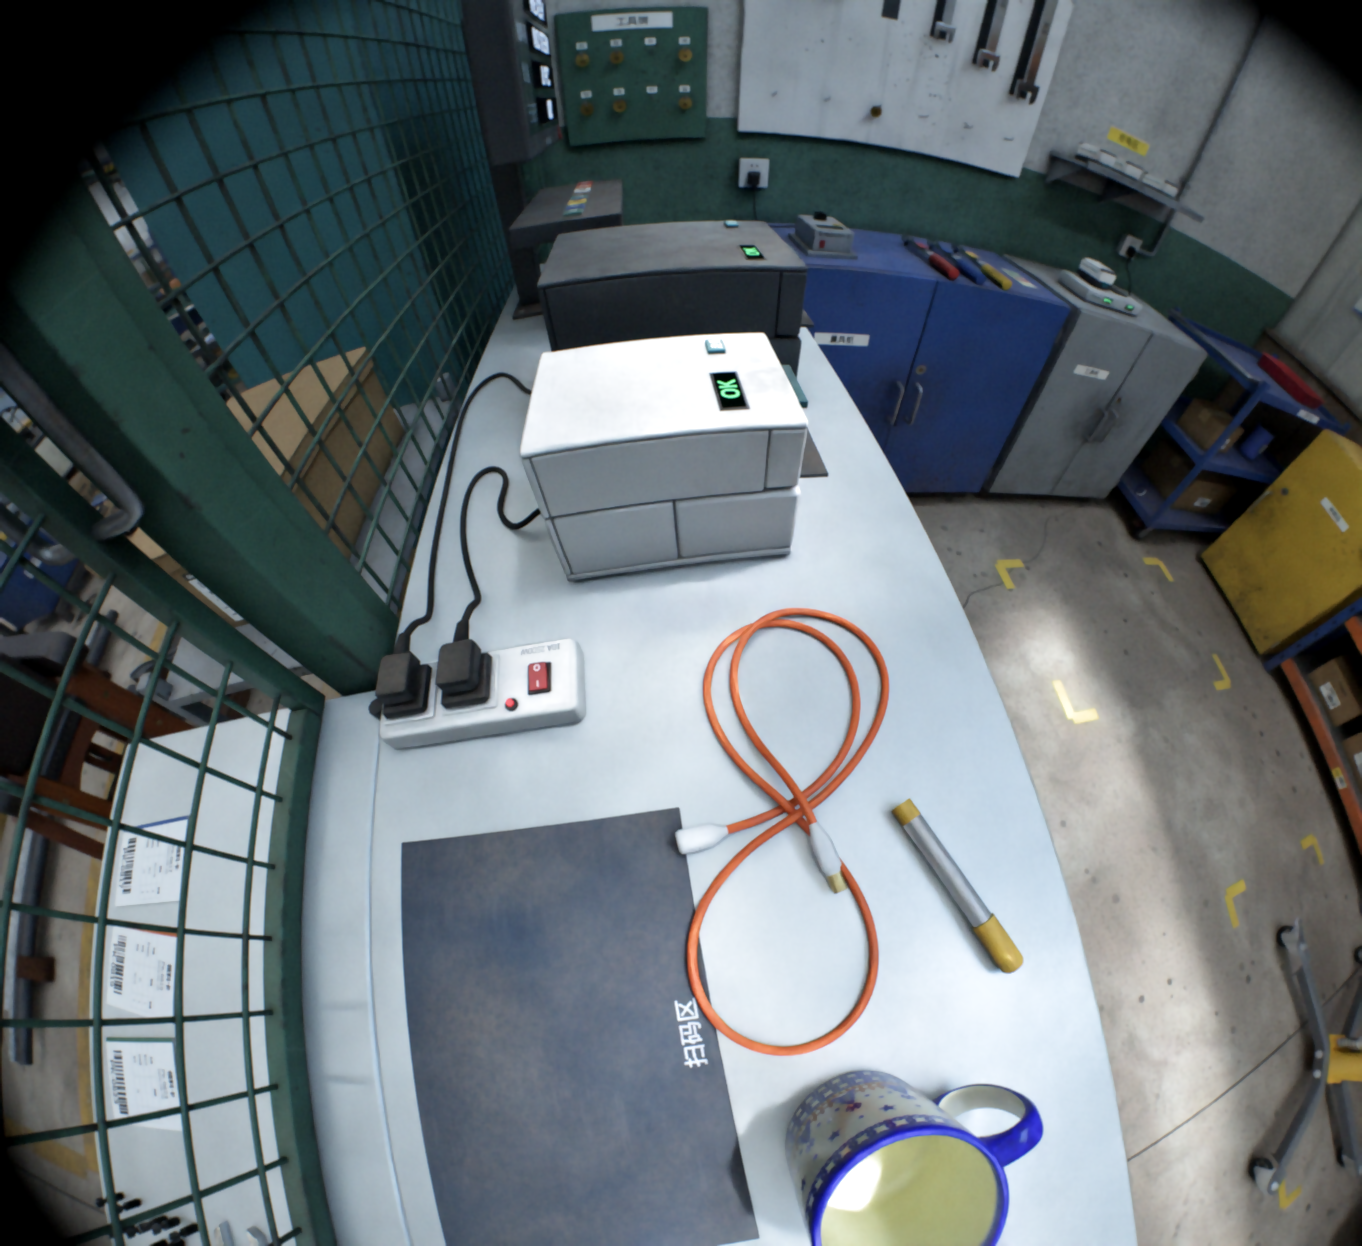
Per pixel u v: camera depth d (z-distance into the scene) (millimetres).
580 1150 217
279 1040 201
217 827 273
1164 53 504
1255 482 1750
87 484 1447
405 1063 228
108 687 745
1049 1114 235
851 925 288
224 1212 149
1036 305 1042
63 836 592
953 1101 228
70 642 591
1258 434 1411
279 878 245
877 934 286
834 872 289
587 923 276
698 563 400
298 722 293
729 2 537
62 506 100
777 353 430
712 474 312
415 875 277
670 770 324
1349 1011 943
